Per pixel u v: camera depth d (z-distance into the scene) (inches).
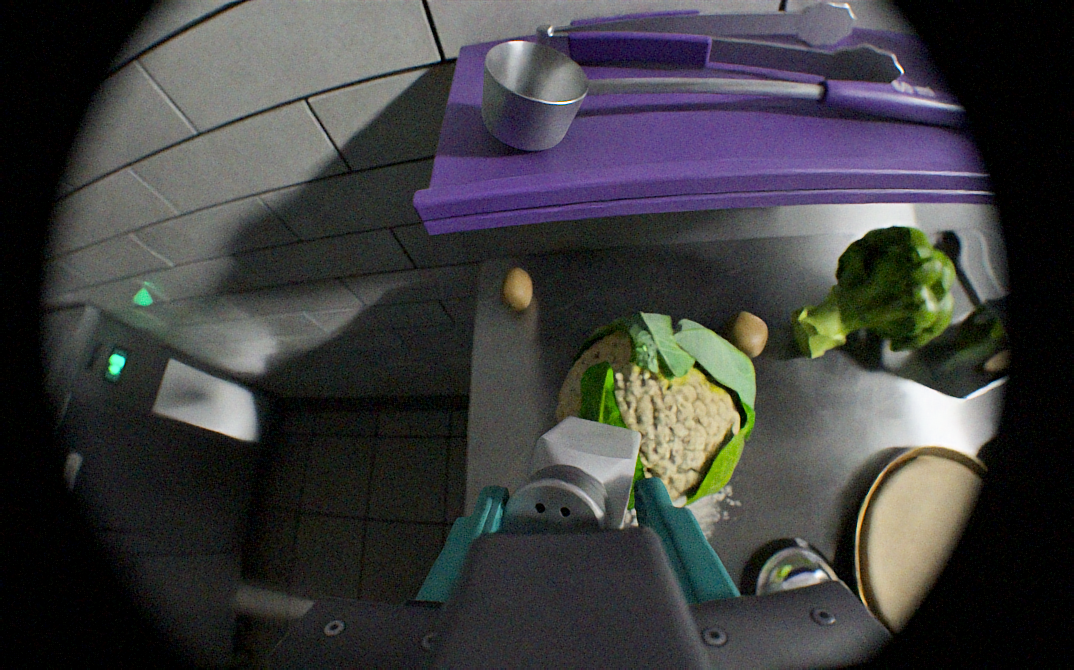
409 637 2.31
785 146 7.15
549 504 4.91
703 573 3.25
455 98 9.66
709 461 10.46
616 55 9.00
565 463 5.84
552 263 19.52
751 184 6.46
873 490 12.08
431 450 51.17
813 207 16.05
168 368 35.14
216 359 38.73
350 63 11.81
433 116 14.03
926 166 5.75
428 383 45.00
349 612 2.54
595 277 18.74
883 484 11.80
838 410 13.88
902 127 7.04
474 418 16.33
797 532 12.16
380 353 36.36
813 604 2.10
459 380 43.90
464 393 48.78
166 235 19.33
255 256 21.75
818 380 14.62
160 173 15.12
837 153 6.88
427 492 48.54
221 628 34.69
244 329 31.43
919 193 6.19
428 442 51.76
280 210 18.28
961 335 12.07
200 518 35.92
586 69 9.45
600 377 11.09
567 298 18.42
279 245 21.07
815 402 14.23
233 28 10.02
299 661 2.02
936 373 13.29
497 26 10.98
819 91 6.78
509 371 17.12
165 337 33.33
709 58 8.40
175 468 34.01
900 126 7.06
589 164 7.61
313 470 52.07
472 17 10.69
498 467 15.20
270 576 45.29
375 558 45.23
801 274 17.04
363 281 24.73
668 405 10.35
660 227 17.86
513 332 18.01
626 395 10.81
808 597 2.17
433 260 22.76
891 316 12.07
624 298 17.95
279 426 56.26
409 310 28.48
